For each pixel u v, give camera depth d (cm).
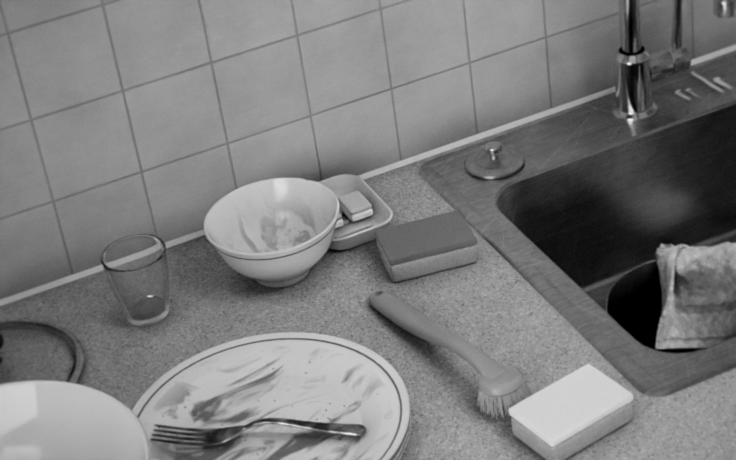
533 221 192.4
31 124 173.7
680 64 195.7
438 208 186.6
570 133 196.0
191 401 159.1
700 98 198.9
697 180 199.8
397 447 147.8
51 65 171.7
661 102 199.3
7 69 169.9
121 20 172.6
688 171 198.7
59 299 181.2
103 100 175.9
